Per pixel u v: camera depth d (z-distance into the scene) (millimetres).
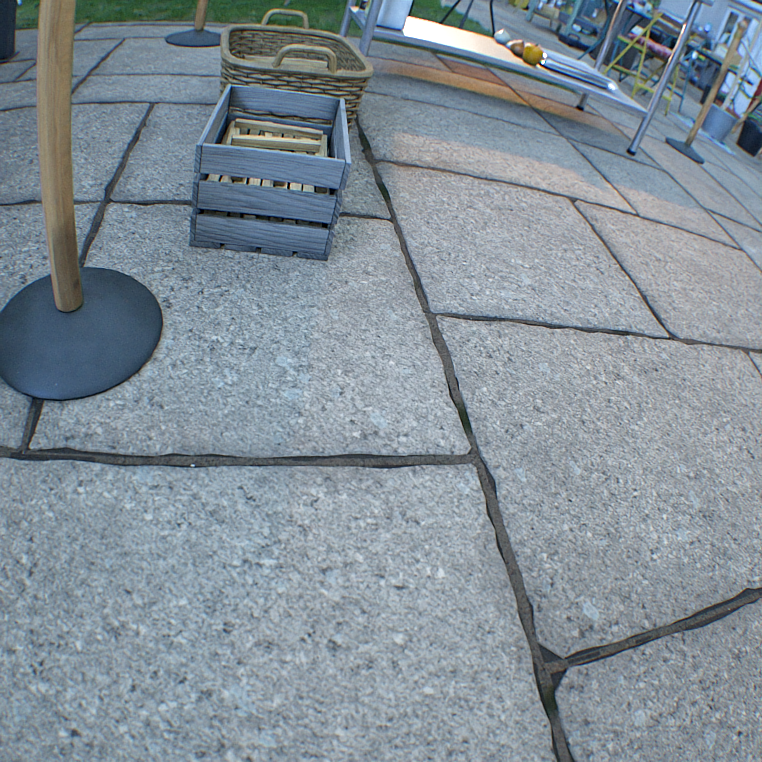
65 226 587
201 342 776
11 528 512
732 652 613
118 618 490
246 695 475
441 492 702
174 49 1762
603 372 962
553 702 536
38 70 432
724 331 1236
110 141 1139
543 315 1034
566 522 715
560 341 990
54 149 505
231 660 496
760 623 656
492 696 529
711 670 589
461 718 506
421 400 804
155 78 1492
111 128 1189
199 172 849
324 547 612
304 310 875
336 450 708
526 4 7731
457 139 1592
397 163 1357
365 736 473
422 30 1821
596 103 2788
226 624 521
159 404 685
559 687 549
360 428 742
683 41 1692
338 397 769
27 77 1399
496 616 599
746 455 919
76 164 1040
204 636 506
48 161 513
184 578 543
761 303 1469
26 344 652
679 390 995
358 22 1736
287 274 927
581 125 2226
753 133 3934
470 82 2215
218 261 909
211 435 675
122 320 725
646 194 1790
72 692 420
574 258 1237
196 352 760
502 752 484
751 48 3198
